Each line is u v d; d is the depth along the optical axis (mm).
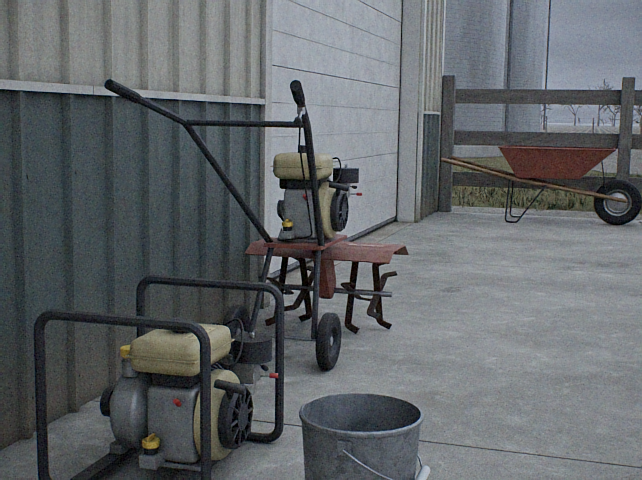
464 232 6986
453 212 8500
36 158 2383
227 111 3576
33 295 2403
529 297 4437
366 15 6330
